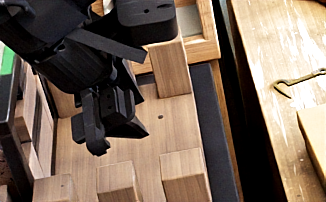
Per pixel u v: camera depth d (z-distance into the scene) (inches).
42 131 40.06
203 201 35.04
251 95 60.45
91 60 28.49
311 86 43.82
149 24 27.26
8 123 33.83
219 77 51.95
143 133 31.60
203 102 44.46
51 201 34.54
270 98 43.65
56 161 41.87
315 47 46.59
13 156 34.72
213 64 51.40
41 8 26.04
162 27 27.44
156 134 42.10
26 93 38.21
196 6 52.67
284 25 48.98
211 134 42.19
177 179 34.30
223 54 107.39
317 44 46.79
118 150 41.65
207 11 48.47
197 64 51.33
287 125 41.64
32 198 34.92
